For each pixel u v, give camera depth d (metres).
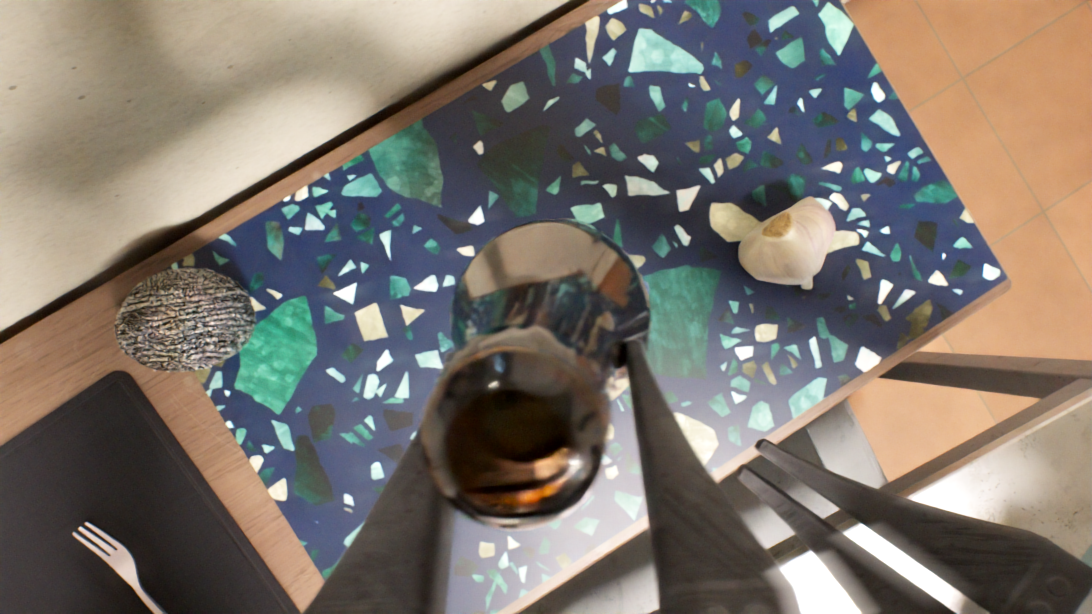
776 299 0.549
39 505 0.504
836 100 0.557
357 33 0.421
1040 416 0.582
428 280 0.530
